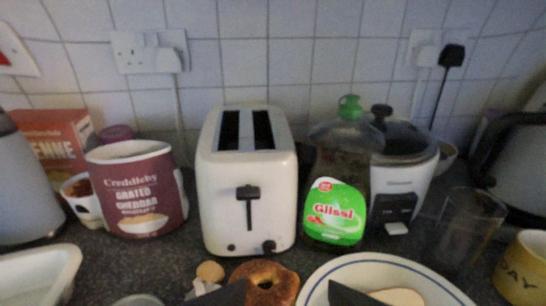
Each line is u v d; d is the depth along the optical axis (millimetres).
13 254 414
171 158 469
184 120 657
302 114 692
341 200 426
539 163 512
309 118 701
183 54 574
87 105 607
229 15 560
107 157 471
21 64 544
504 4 630
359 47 629
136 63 569
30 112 532
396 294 386
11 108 591
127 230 489
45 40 537
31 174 451
